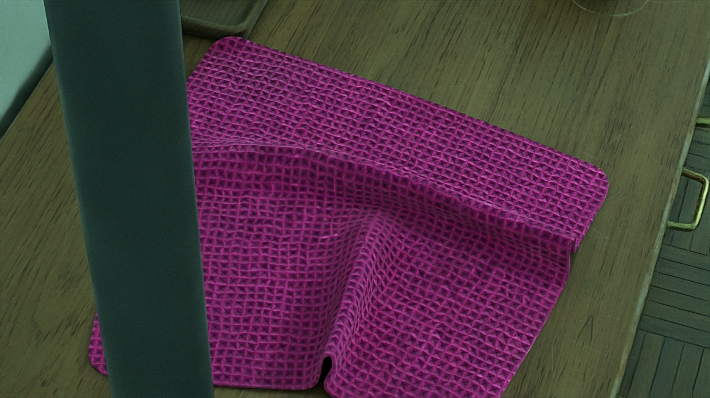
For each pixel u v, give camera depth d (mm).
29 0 1202
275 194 1140
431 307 1079
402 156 1166
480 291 1089
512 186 1150
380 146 1172
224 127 1182
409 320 1072
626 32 1257
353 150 1169
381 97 1204
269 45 1243
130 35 300
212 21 1248
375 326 1068
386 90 1209
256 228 1121
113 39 300
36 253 1108
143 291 356
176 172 334
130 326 366
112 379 391
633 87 1219
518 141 1178
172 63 314
